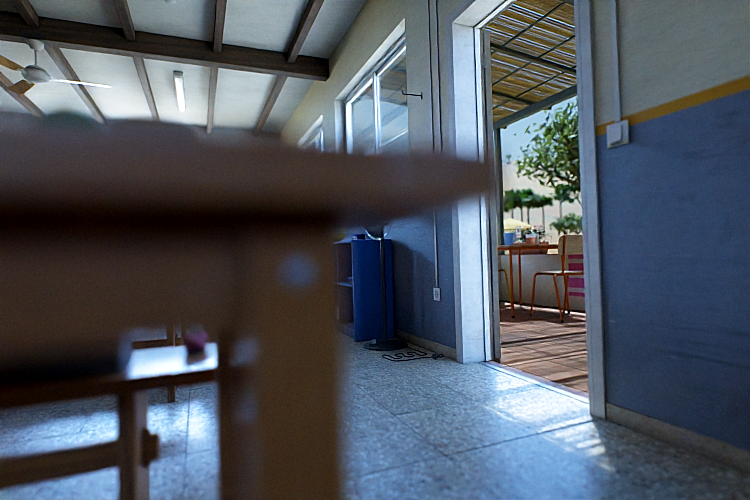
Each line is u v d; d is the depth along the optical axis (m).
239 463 0.810
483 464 1.370
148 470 1.062
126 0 3.802
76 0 3.802
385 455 1.450
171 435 1.670
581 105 1.762
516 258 5.665
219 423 0.799
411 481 1.280
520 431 1.609
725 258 1.304
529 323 3.975
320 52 4.910
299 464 0.266
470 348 2.619
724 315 1.310
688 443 1.409
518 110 5.827
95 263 0.237
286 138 0.218
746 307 1.257
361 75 4.254
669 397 1.470
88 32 4.166
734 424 1.292
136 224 0.245
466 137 2.646
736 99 1.268
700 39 1.354
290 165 0.218
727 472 1.276
